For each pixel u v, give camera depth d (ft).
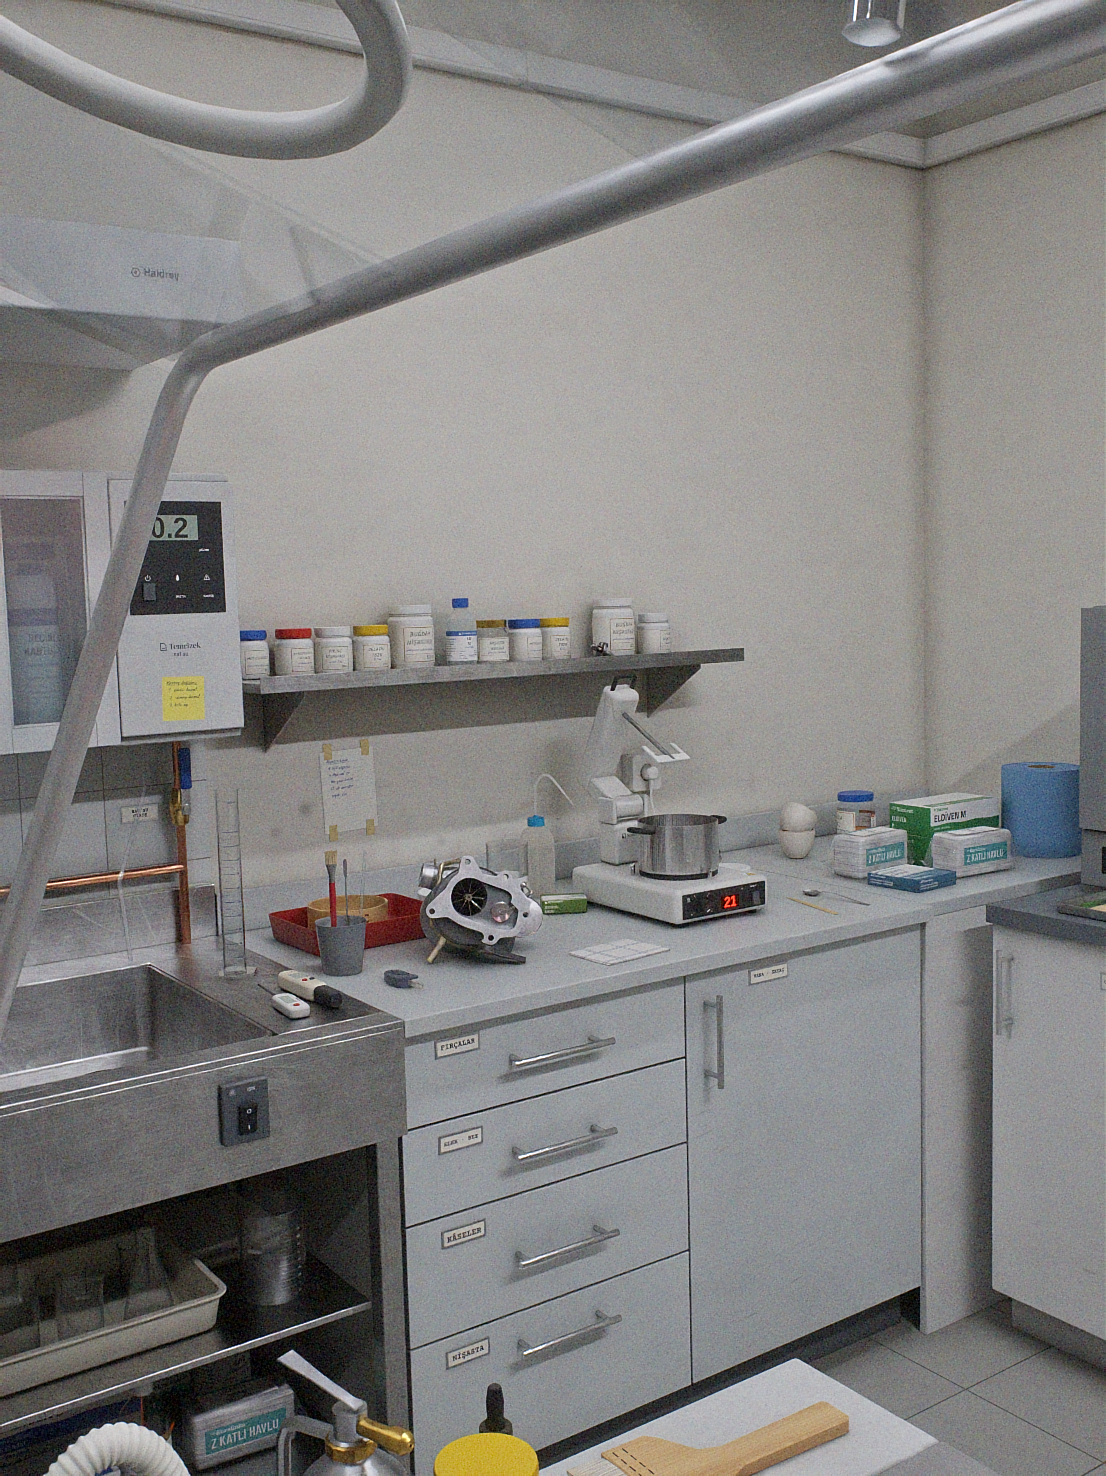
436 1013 7.465
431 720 10.151
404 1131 7.400
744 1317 8.984
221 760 9.293
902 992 9.617
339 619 9.701
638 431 11.015
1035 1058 9.428
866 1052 9.457
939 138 12.246
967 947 9.923
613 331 10.824
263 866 9.504
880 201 12.312
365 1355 8.038
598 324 10.742
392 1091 7.345
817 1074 9.212
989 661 12.410
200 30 8.915
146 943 9.039
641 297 10.950
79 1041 8.407
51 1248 8.238
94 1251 7.835
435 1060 7.594
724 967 8.704
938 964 9.764
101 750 8.848
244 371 9.215
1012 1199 9.666
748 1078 8.874
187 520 8.250
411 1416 7.667
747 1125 8.895
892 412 12.556
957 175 12.290
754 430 11.674
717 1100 8.741
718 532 11.528
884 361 12.461
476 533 10.262
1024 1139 9.549
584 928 9.215
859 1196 9.506
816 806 12.251
